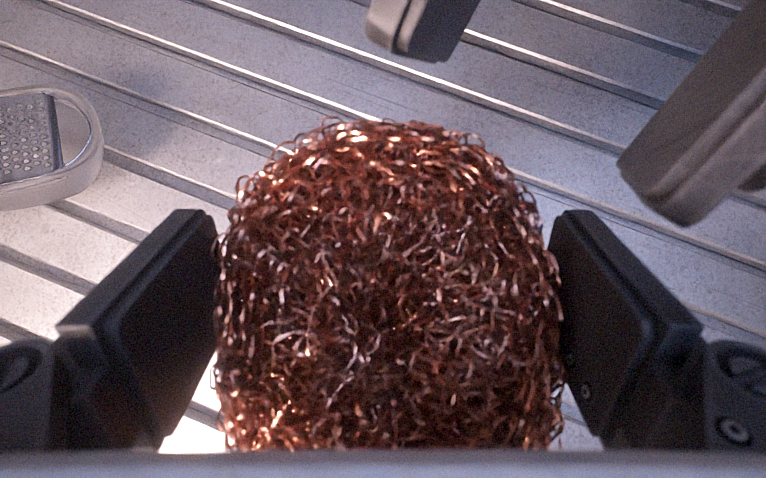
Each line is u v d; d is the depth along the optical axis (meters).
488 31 0.287
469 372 0.077
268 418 0.077
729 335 0.255
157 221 0.270
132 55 0.288
